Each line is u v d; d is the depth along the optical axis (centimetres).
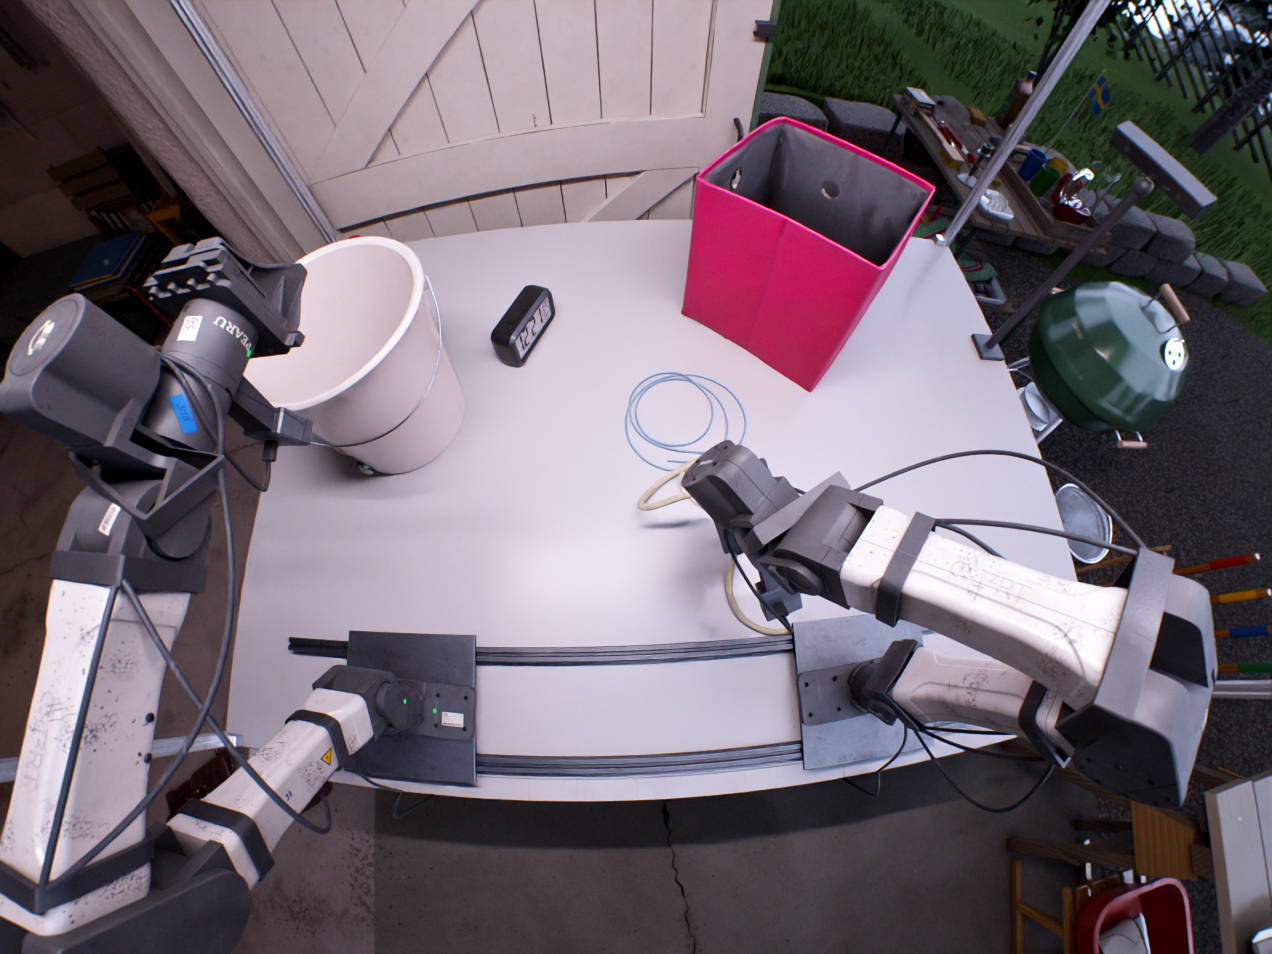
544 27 61.3
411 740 51.7
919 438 70.4
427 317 52.9
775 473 67.9
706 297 70.4
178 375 20.5
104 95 50.9
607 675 57.8
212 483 21.7
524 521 65.1
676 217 109.4
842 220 68.8
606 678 57.7
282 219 80.3
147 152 118.3
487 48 62.7
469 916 107.4
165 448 20.7
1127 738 15.2
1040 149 172.5
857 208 65.0
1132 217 180.4
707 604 61.2
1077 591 19.5
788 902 109.9
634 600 61.3
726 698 56.8
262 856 22.9
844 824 118.3
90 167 112.4
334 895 106.6
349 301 58.9
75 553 16.2
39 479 157.1
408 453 62.5
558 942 105.5
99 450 17.0
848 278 50.8
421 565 62.6
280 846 110.9
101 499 17.7
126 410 17.3
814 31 208.2
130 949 12.5
